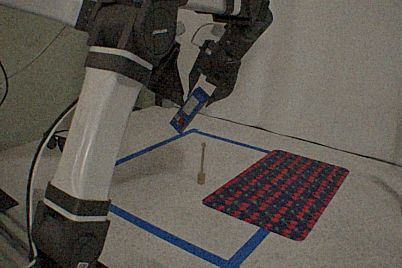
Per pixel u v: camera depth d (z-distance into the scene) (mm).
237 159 1042
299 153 1116
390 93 1036
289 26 1151
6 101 1297
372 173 999
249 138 1218
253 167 987
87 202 366
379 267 601
